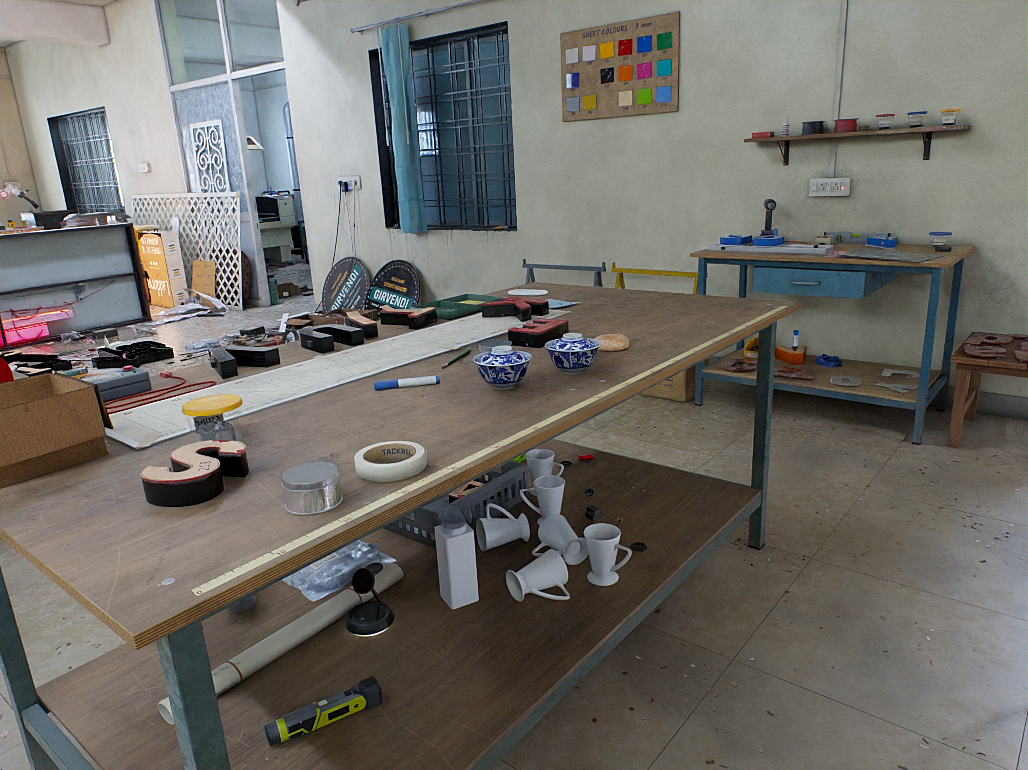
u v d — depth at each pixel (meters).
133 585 0.816
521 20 4.500
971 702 1.666
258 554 0.869
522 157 4.759
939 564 2.218
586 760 1.559
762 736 1.599
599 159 4.401
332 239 6.241
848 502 2.634
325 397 1.468
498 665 1.548
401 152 5.309
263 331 6.010
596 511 2.143
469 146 5.141
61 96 8.901
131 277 6.692
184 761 0.884
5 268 5.841
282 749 1.350
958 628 1.921
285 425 1.315
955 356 2.945
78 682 1.561
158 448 1.233
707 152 3.968
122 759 1.346
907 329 3.559
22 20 7.169
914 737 1.576
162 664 0.844
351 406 1.403
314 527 0.929
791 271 3.258
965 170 3.244
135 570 0.847
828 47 3.465
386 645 1.632
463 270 5.354
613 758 1.561
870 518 2.513
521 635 1.642
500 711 1.417
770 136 3.631
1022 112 3.066
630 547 1.991
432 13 4.928
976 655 1.817
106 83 8.091
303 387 1.526
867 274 3.086
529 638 1.630
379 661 1.579
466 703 1.443
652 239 4.312
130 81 7.743
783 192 3.767
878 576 2.172
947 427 3.281
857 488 2.740
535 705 1.436
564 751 1.586
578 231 4.629
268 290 7.194
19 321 5.922
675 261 4.254
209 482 1.018
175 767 1.322
